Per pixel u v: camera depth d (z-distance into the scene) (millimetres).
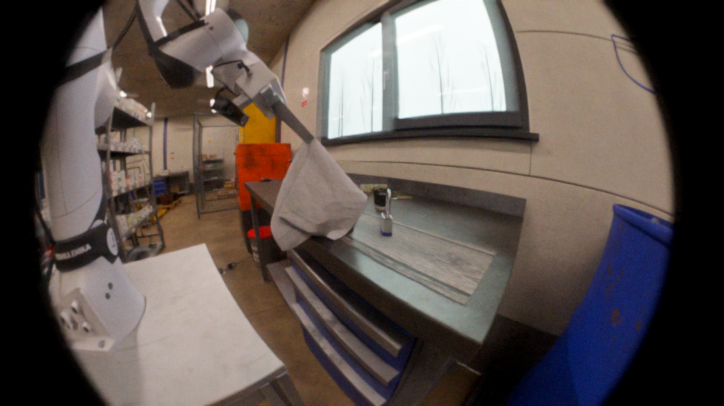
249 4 1216
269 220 2000
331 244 335
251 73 236
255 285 1423
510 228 403
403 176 947
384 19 862
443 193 755
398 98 998
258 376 114
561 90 299
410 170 907
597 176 254
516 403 167
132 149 944
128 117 863
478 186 649
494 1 351
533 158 456
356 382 367
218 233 2435
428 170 827
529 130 481
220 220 3025
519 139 487
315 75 1541
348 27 1088
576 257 329
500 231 387
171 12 680
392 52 901
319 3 1364
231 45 217
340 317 411
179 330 130
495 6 363
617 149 160
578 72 209
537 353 380
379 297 220
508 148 528
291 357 802
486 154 603
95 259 62
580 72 202
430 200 755
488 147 591
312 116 1650
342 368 414
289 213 326
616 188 185
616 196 187
